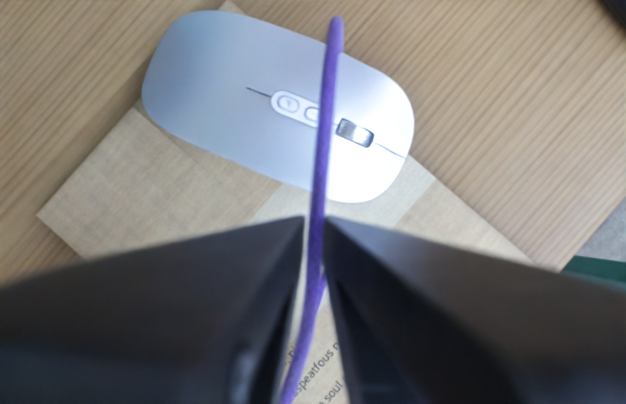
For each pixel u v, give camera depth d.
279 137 0.175
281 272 0.060
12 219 0.205
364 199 0.182
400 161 0.184
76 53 0.207
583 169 0.199
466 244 0.196
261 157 0.177
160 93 0.189
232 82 0.178
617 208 1.084
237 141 0.177
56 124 0.206
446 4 0.203
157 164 0.200
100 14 0.207
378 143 0.179
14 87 0.207
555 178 0.200
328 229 0.091
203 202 0.199
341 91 0.176
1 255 0.205
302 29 0.204
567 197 0.199
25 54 0.207
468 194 0.200
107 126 0.205
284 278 0.065
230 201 0.199
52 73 0.207
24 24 0.208
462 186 0.200
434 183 0.197
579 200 0.199
